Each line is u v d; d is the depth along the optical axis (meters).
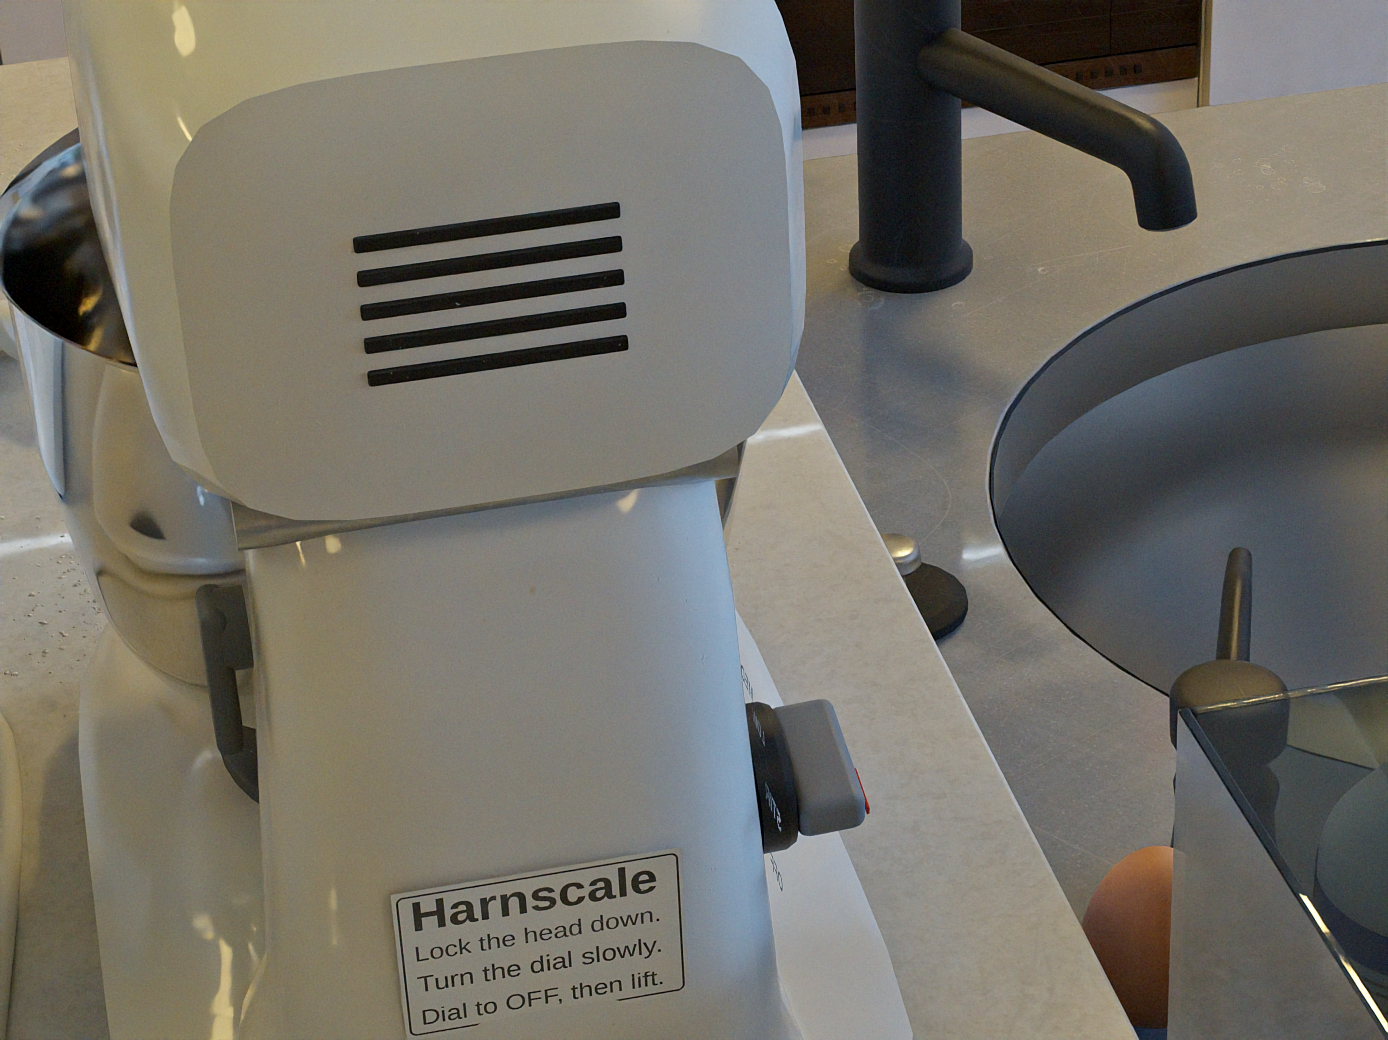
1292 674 1.435
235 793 0.921
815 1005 0.835
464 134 0.631
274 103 0.624
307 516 0.668
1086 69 3.140
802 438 1.130
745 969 0.761
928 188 1.378
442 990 0.739
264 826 0.766
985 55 1.330
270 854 0.755
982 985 0.885
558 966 0.742
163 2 0.651
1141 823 1.084
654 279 0.654
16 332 0.849
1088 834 1.080
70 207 0.909
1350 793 0.922
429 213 0.638
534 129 0.634
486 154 0.634
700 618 0.716
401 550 0.707
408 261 0.642
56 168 0.901
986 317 1.376
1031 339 1.359
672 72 0.636
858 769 0.969
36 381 0.842
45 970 0.908
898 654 1.018
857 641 1.025
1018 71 1.319
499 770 0.716
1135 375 1.398
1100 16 3.112
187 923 0.874
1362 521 1.458
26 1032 0.887
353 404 0.654
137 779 0.929
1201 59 3.167
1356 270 1.423
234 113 0.624
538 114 0.633
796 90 0.666
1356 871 0.902
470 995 0.741
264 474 0.660
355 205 0.634
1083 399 1.377
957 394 1.324
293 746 0.714
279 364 0.647
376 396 0.654
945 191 1.383
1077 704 1.142
